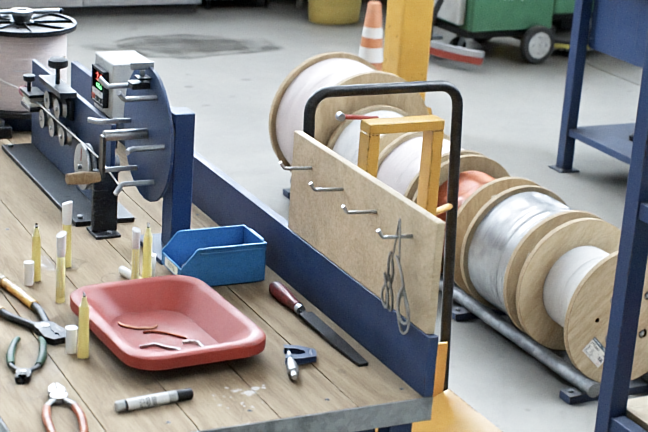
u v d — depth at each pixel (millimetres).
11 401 2352
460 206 4844
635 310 2998
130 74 3079
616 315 3006
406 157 5220
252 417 2356
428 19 6753
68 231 2864
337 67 5765
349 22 9047
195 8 9043
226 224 3123
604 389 3060
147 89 2888
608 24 6256
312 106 3728
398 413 2449
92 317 2561
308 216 2786
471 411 3904
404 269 2486
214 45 8297
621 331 2999
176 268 2825
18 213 3148
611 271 4318
